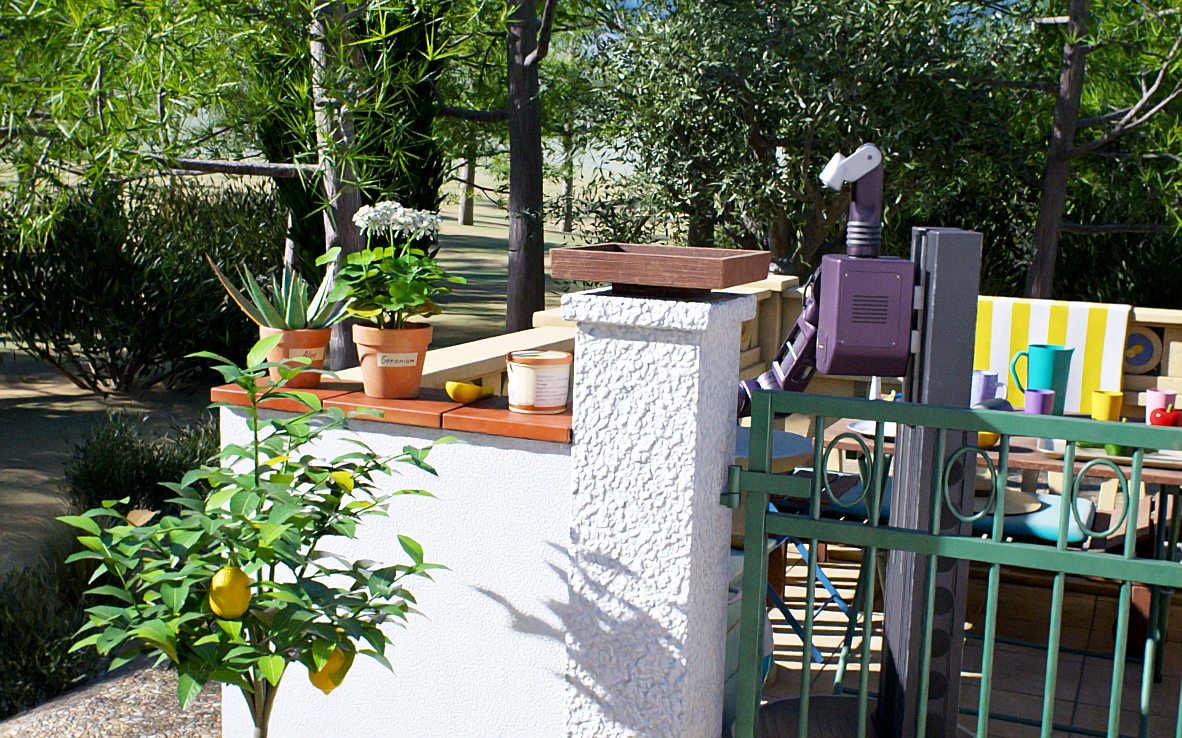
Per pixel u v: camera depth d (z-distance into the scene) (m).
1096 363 4.630
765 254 2.192
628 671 2.156
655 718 2.148
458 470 2.242
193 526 1.769
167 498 6.574
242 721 2.467
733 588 2.878
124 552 1.965
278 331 2.375
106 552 1.935
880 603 4.551
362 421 2.300
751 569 2.200
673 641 2.121
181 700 1.784
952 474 2.602
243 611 1.812
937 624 2.643
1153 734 3.539
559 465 2.173
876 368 2.639
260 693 1.952
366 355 2.323
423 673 2.314
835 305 2.612
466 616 2.269
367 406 2.272
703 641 2.182
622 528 2.131
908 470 2.691
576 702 2.196
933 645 2.649
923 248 2.630
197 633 1.915
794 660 3.988
